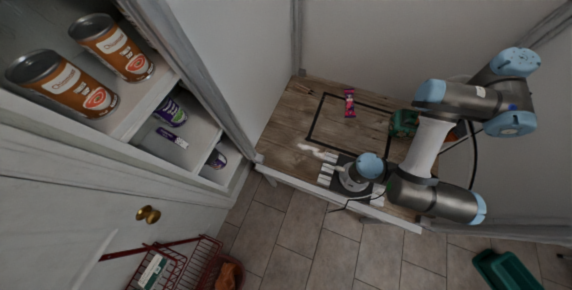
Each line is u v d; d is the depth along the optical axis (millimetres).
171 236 935
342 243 1455
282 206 1587
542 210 430
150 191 706
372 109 993
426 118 347
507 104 304
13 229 399
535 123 290
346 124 956
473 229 537
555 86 491
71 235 515
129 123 340
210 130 623
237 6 462
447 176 769
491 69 344
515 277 1302
